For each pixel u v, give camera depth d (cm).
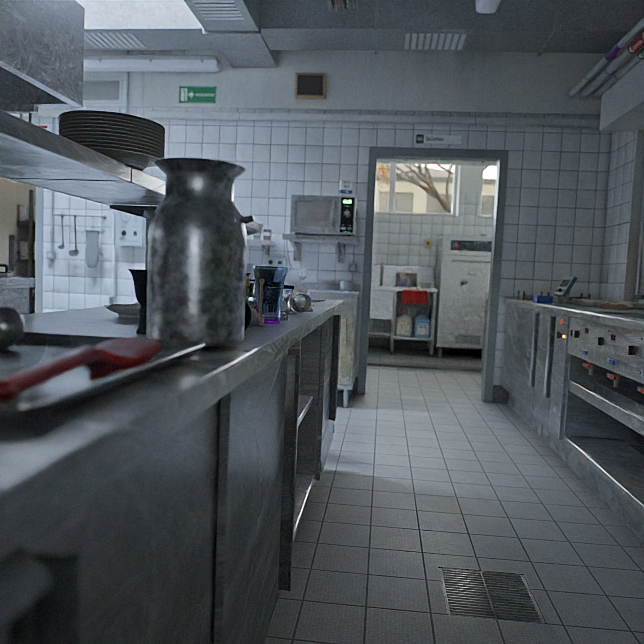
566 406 325.9
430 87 484.2
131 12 429.5
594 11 397.3
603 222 478.3
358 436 373.5
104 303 526.6
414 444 360.9
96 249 514.5
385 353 790.8
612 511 265.7
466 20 406.2
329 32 422.0
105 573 54.9
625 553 223.8
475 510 260.5
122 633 59.4
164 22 427.6
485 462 330.8
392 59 485.6
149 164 149.9
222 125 504.2
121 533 58.0
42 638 39.8
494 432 398.2
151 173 513.6
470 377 623.4
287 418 144.7
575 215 480.3
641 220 426.5
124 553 59.0
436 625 171.9
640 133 423.5
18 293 315.0
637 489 244.3
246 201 506.8
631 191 428.2
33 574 34.5
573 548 226.4
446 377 616.6
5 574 33.1
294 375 143.8
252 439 108.3
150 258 94.8
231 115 498.5
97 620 53.7
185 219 91.3
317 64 492.0
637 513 240.5
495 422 426.9
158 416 53.9
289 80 495.4
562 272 484.5
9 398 49.9
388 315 778.6
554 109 475.6
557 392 337.2
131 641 61.8
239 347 96.4
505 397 496.8
